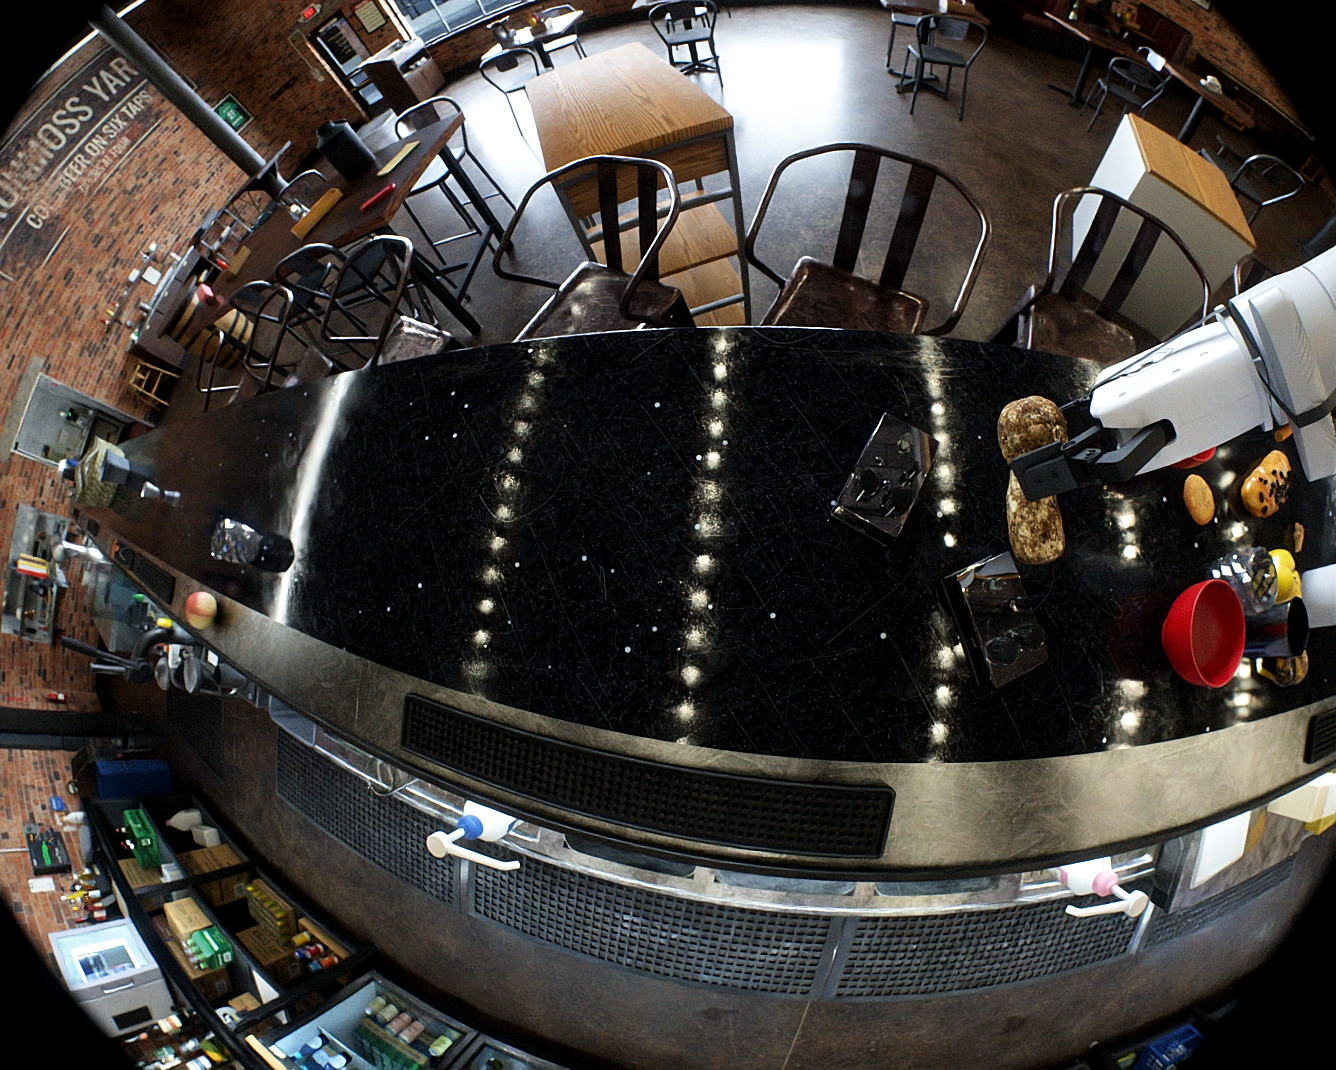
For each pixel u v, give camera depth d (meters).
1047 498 0.221
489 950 1.261
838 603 0.405
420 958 1.289
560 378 0.553
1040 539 0.221
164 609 0.741
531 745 0.438
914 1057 0.729
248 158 2.285
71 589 2.589
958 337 1.509
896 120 1.963
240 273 1.676
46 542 2.913
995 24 2.285
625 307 0.758
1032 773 0.314
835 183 1.881
